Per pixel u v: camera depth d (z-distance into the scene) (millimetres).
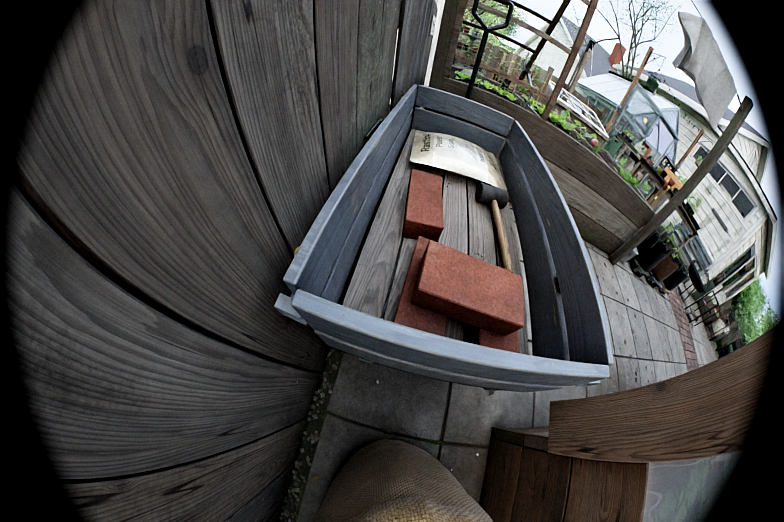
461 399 576
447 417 543
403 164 637
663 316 873
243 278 171
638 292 973
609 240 1036
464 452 481
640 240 797
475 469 447
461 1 471
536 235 434
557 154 822
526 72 928
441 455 474
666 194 715
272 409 262
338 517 168
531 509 216
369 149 318
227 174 122
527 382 213
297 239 270
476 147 653
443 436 511
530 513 211
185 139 75
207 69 67
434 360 186
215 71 74
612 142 1759
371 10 222
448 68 731
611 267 1056
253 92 115
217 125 96
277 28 101
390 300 386
